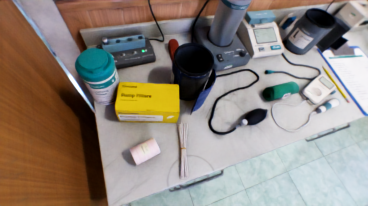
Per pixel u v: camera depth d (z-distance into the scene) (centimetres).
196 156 46.8
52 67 54.9
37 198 28.0
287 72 64.9
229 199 121.9
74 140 53.3
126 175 42.4
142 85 46.1
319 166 142.1
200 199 119.5
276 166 137.4
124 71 56.3
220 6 51.9
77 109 67.8
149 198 115.7
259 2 69.0
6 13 37.9
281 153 143.0
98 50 40.0
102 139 45.6
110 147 44.9
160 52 62.0
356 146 155.7
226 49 61.4
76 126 59.7
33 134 32.7
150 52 58.0
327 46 70.4
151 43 63.4
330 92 61.1
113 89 45.6
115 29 56.7
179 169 44.7
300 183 133.6
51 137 39.2
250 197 124.3
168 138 48.1
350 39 81.2
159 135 48.2
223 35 57.8
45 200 29.9
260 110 51.8
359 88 66.4
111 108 49.9
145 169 43.6
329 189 134.5
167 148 46.8
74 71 68.5
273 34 67.0
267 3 70.9
